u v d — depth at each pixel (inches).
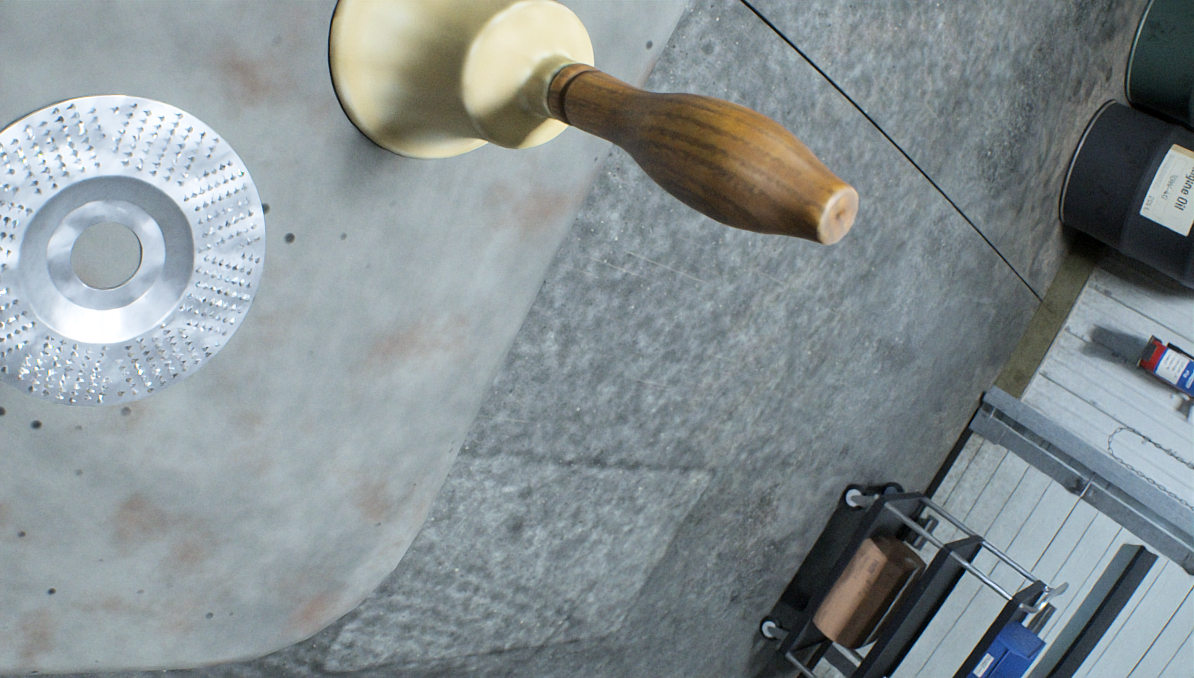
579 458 72.17
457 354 13.13
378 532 14.01
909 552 119.02
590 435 71.49
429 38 8.75
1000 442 135.47
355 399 12.29
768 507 102.18
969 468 138.55
